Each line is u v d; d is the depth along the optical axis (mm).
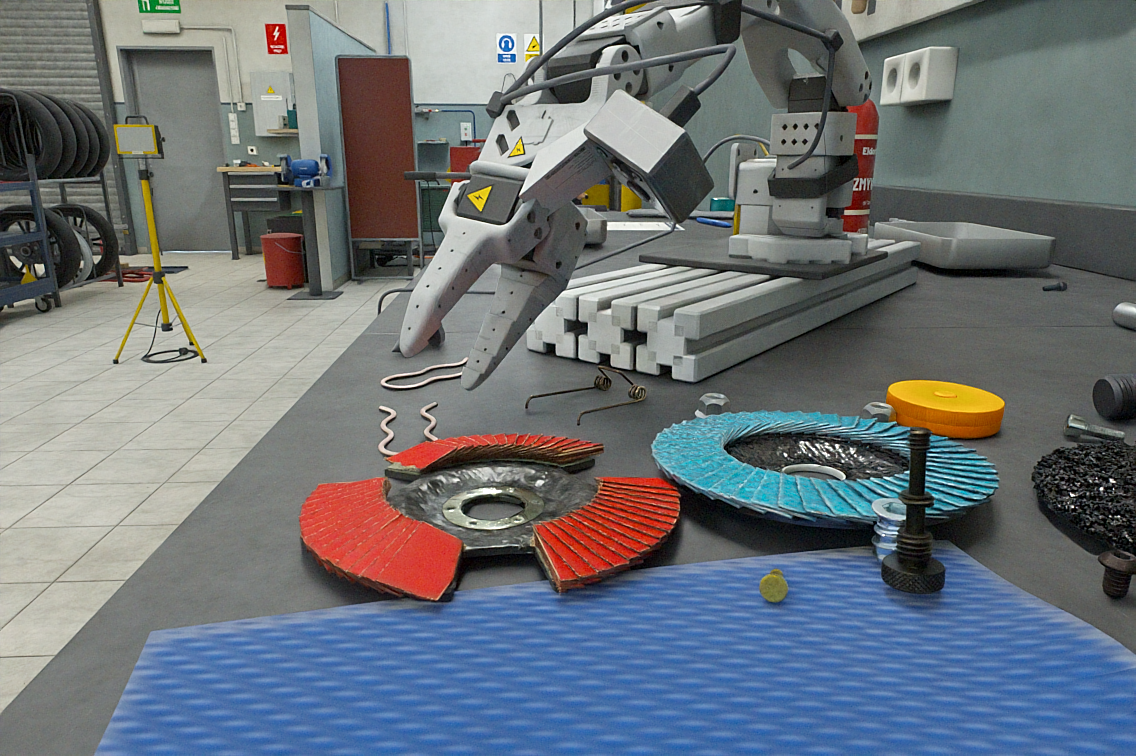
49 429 2951
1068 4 913
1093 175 876
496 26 7662
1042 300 668
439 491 279
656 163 291
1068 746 161
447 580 213
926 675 183
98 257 7858
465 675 183
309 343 4299
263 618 205
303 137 5617
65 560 2001
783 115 534
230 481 296
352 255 6301
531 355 483
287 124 5754
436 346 502
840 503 241
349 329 4644
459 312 614
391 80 5939
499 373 443
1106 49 854
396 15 7588
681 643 195
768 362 467
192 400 3301
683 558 240
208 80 7816
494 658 189
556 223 352
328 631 199
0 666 1587
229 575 230
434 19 7616
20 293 4815
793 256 549
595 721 168
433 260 335
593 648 193
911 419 348
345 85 5932
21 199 7823
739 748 160
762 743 162
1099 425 359
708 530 258
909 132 1301
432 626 202
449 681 181
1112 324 574
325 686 179
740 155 588
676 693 177
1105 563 217
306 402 391
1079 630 192
